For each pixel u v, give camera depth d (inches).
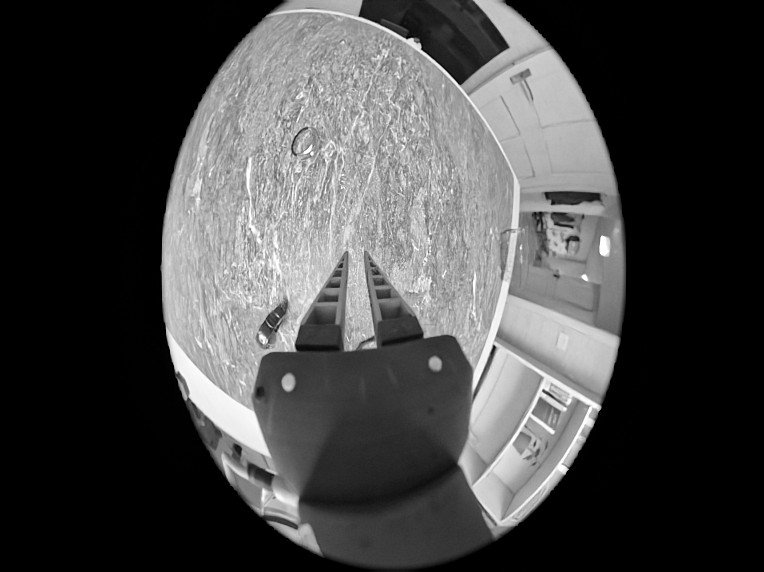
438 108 10.79
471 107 12.67
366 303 10.61
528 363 17.51
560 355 14.87
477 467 18.59
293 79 5.22
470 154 13.16
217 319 5.07
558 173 17.93
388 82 8.51
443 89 10.69
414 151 10.49
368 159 9.21
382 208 10.16
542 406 11.79
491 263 16.90
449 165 12.08
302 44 4.06
